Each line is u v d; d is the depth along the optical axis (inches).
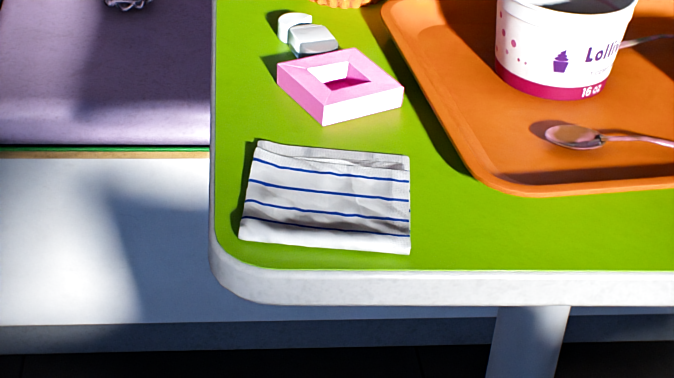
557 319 45.16
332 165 31.17
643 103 35.53
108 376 65.65
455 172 31.65
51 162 57.94
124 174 58.82
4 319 63.09
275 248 28.12
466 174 31.60
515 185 29.89
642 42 38.39
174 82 58.25
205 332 67.29
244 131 32.64
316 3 40.26
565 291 28.40
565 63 34.41
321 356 68.39
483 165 31.42
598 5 36.96
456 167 31.87
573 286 28.34
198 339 67.53
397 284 27.81
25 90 56.47
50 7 64.44
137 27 63.15
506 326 45.96
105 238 60.88
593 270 28.33
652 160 32.69
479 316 66.93
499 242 29.03
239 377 66.37
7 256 60.80
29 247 60.64
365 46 37.72
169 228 60.99
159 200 59.94
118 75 58.43
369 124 33.49
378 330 68.74
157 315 64.16
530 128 33.71
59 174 58.38
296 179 30.46
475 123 33.72
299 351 68.61
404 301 28.13
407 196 30.17
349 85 35.28
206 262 62.51
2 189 58.48
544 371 46.61
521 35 34.50
